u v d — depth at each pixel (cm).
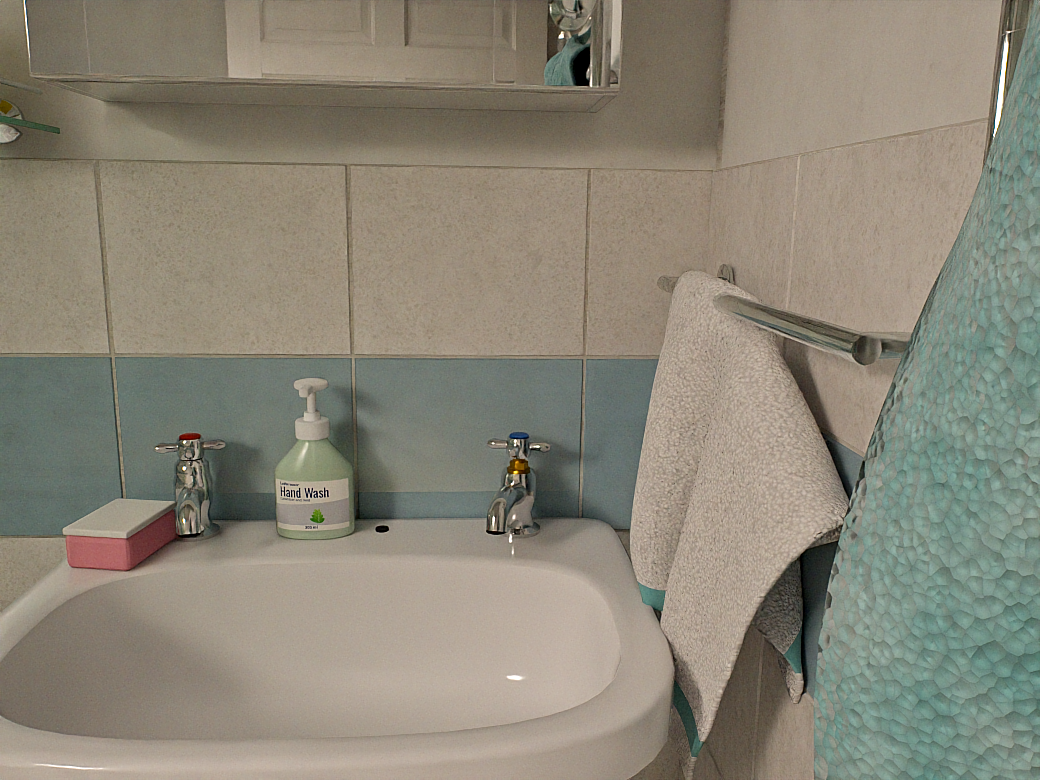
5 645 66.3
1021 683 13.6
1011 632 13.7
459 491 95.5
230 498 93.9
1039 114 13.2
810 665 63.9
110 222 87.4
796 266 66.7
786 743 68.7
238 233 88.4
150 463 92.6
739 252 80.7
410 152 88.5
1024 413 13.4
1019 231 13.5
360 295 90.4
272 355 91.3
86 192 86.6
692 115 89.6
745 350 61.8
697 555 64.6
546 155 89.5
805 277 64.9
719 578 61.9
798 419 57.8
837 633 16.7
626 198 90.2
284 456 88.5
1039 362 13.1
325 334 91.0
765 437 57.5
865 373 55.1
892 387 17.3
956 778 14.6
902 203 50.4
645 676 63.0
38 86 85.0
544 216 90.0
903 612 15.4
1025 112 13.6
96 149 86.5
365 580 84.2
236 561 83.1
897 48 52.4
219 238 88.4
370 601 84.4
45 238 87.3
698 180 90.3
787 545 54.0
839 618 16.7
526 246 90.5
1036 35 13.7
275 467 93.6
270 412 92.3
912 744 15.2
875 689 15.8
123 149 86.7
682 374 69.0
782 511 54.9
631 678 62.7
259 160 87.8
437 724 80.1
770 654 72.4
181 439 86.8
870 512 16.5
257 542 87.6
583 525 93.8
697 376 68.2
